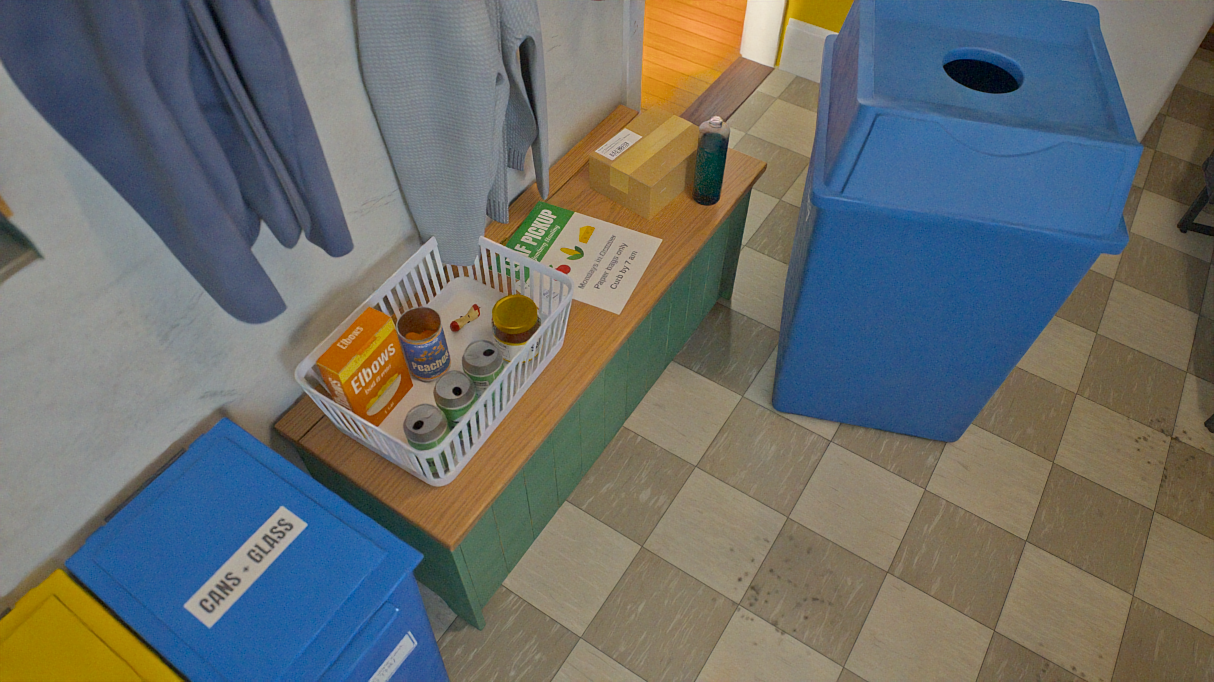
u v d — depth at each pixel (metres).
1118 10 2.114
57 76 0.801
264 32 0.828
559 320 1.428
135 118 0.792
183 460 1.139
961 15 1.442
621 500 1.752
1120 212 1.247
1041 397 1.925
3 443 0.935
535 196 1.695
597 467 1.803
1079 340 2.036
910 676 1.519
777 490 1.768
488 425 1.294
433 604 1.605
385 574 1.037
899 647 1.554
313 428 1.335
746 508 1.741
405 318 1.349
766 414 1.893
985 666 1.530
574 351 1.438
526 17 1.212
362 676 1.090
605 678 1.518
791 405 1.849
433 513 1.240
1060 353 2.009
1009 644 1.556
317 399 1.226
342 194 1.253
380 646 1.096
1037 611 1.597
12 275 0.707
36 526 1.025
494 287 1.533
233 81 0.844
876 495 1.761
